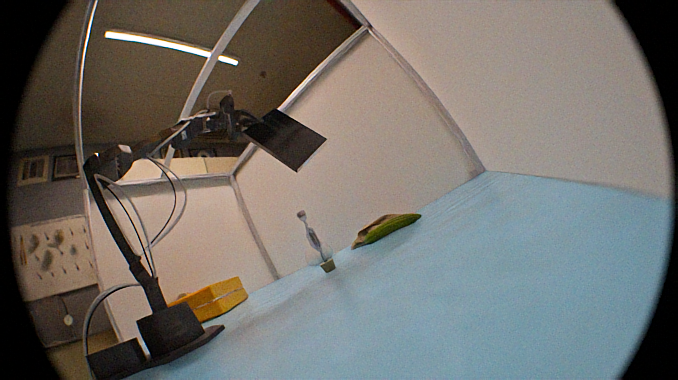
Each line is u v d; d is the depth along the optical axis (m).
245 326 0.298
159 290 0.287
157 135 0.430
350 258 0.555
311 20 1.568
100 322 0.728
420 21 0.238
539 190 0.157
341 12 1.489
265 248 1.409
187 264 0.977
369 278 0.255
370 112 0.925
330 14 1.587
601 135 0.057
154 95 1.333
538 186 0.168
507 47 0.104
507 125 0.215
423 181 0.847
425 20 0.217
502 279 0.088
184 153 2.030
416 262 0.213
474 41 0.147
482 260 0.123
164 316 0.260
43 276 0.449
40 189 0.594
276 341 0.174
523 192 0.188
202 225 1.165
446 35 0.198
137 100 1.241
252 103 2.236
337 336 0.135
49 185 0.685
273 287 0.862
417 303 0.124
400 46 0.611
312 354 0.121
